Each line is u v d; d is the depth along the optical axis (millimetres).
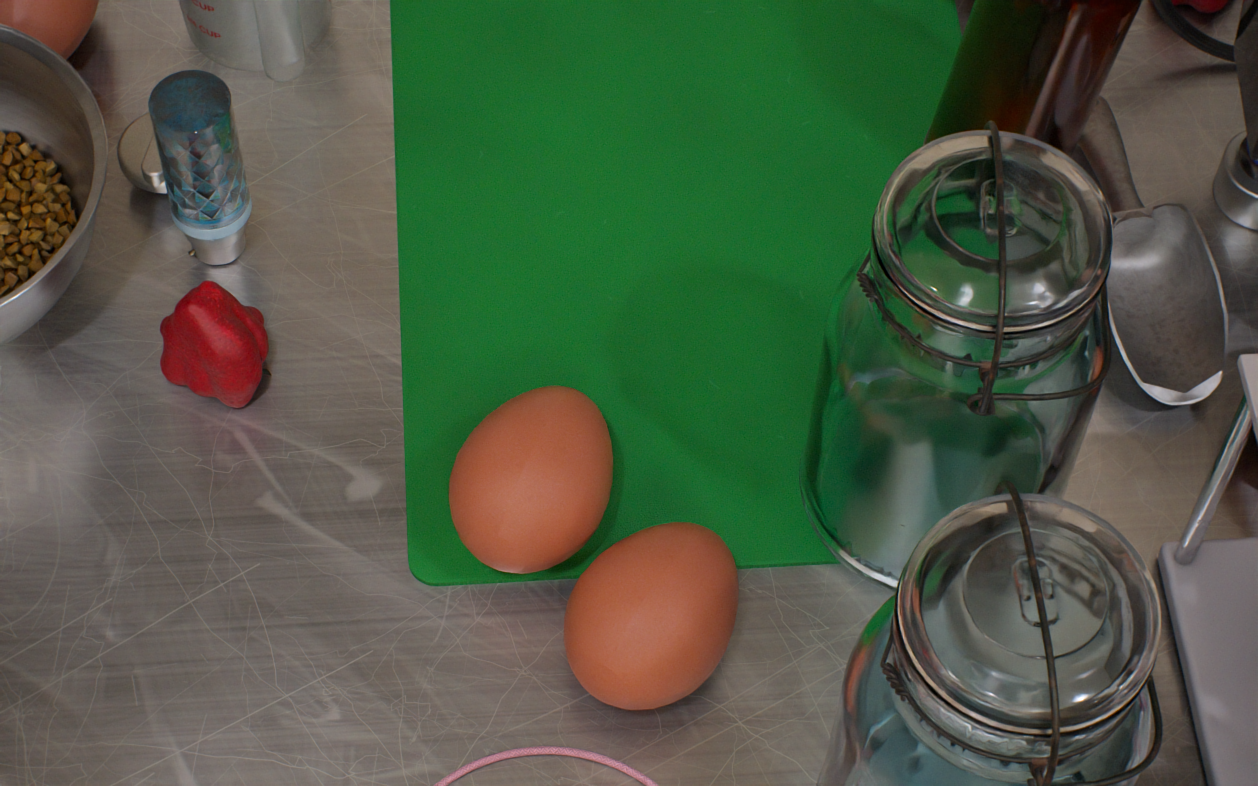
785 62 1059
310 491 942
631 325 983
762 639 909
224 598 916
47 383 967
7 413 959
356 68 1058
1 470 945
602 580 861
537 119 1040
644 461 948
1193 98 1055
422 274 995
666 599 852
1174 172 1033
